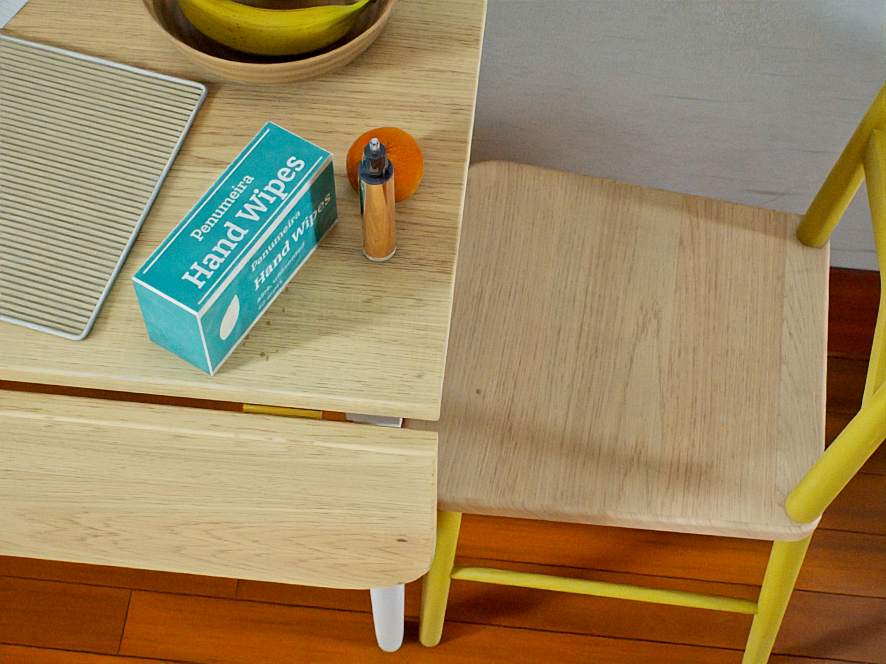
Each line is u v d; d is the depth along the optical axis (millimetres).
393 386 1152
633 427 1462
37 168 1252
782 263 1562
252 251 1109
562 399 1477
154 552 1377
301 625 1824
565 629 1825
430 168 1260
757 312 1531
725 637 1822
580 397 1478
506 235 1576
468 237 1574
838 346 2016
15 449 1219
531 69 1640
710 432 1460
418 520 1257
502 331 1516
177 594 1843
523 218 1587
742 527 1412
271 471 1205
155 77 1305
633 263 1560
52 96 1291
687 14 1545
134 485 1255
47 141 1266
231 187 1137
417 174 1220
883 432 1248
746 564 1870
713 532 1424
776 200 1793
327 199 1188
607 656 1808
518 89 1670
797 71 1600
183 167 1258
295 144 1158
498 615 1833
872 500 1917
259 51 1287
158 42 1328
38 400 1172
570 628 1825
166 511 1294
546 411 1469
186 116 1281
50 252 1207
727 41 1573
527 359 1499
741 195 1792
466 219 1586
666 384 1487
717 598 1628
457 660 1803
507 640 1817
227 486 1238
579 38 1591
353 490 1220
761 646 1687
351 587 1401
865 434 1257
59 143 1265
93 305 1183
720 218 1591
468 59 1322
